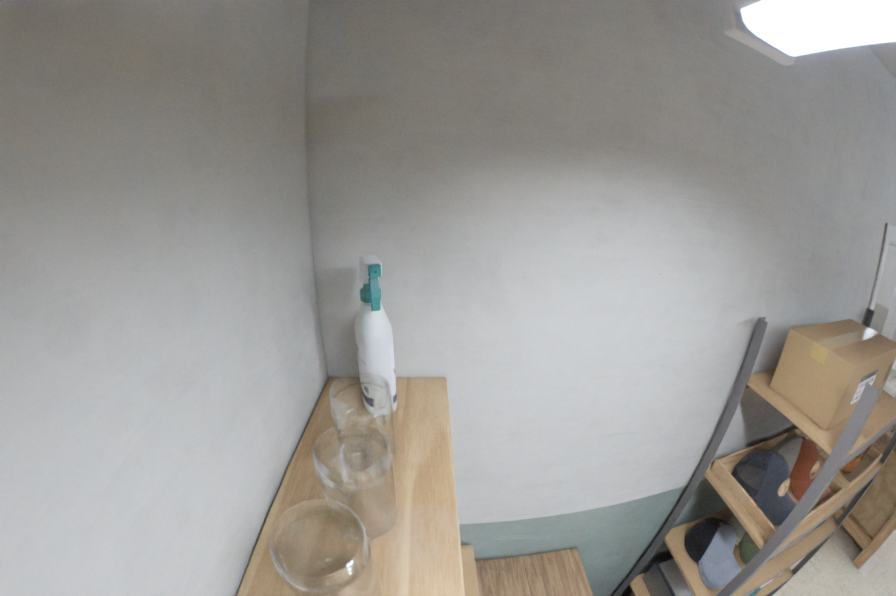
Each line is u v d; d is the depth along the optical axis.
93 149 0.131
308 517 0.345
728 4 0.192
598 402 0.715
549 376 0.684
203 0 0.194
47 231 0.105
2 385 0.072
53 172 0.103
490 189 0.558
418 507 0.374
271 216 0.413
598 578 1.054
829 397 0.435
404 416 0.548
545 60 0.485
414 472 0.430
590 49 0.477
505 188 0.558
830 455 0.375
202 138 0.249
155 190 0.198
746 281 0.633
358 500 0.379
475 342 0.650
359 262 0.510
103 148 0.139
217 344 0.291
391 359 0.527
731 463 0.779
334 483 0.403
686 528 0.910
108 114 0.136
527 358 0.667
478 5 0.450
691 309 0.649
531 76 0.495
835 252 0.617
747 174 0.549
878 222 0.584
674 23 0.448
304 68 0.469
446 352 0.655
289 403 0.461
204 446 0.251
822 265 0.629
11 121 0.066
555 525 0.872
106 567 0.106
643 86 0.497
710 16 0.434
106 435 0.142
